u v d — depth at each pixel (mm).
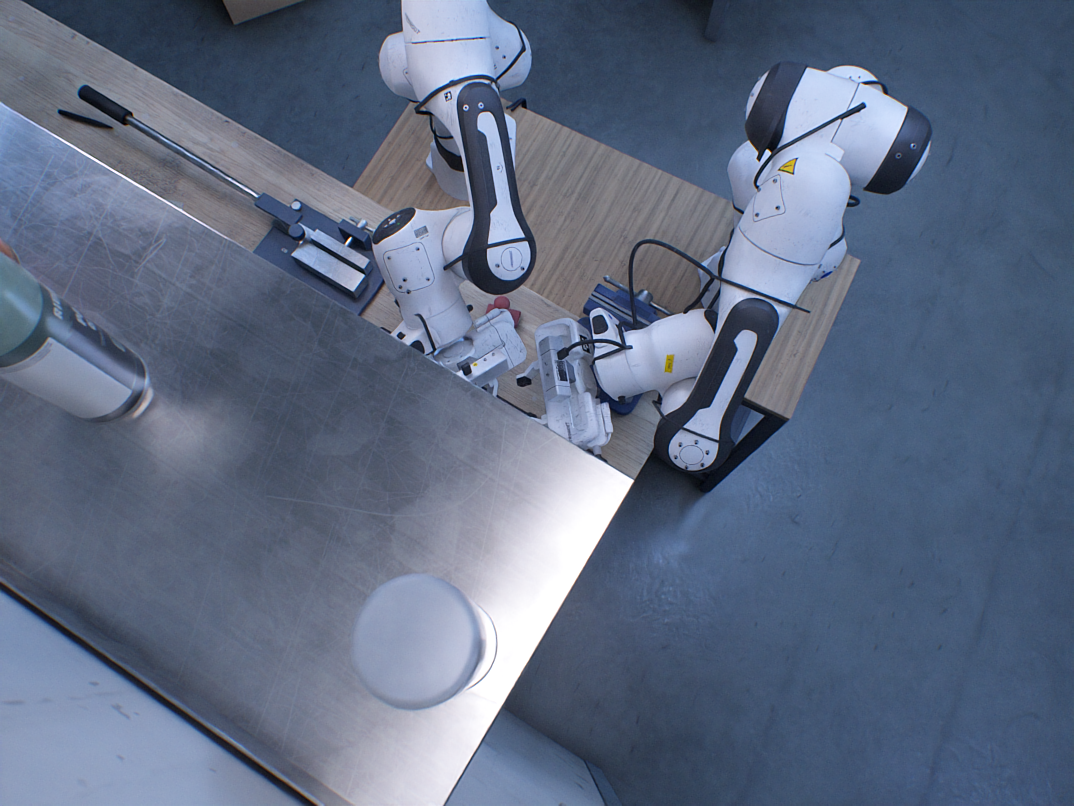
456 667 395
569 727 2118
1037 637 2202
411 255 1069
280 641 587
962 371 2425
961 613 2218
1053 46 2779
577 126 2658
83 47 1669
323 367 649
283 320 660
